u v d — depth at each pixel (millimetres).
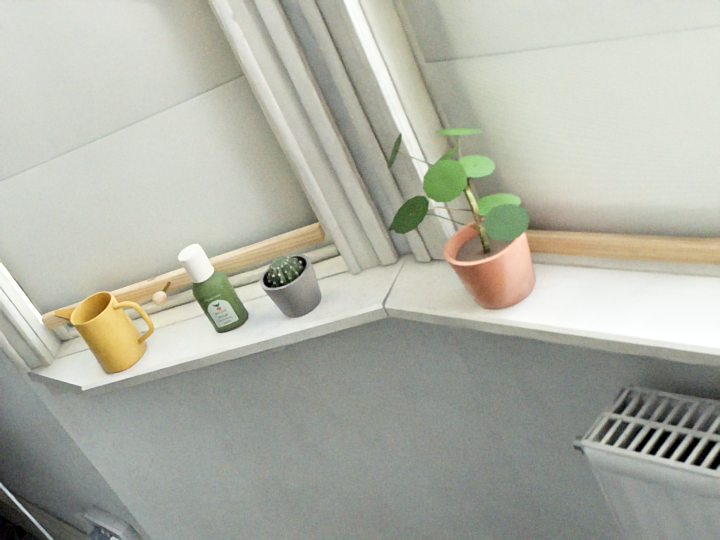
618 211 1198
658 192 1143
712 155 1068
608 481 1317
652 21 1008
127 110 1450
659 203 1153
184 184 1509
